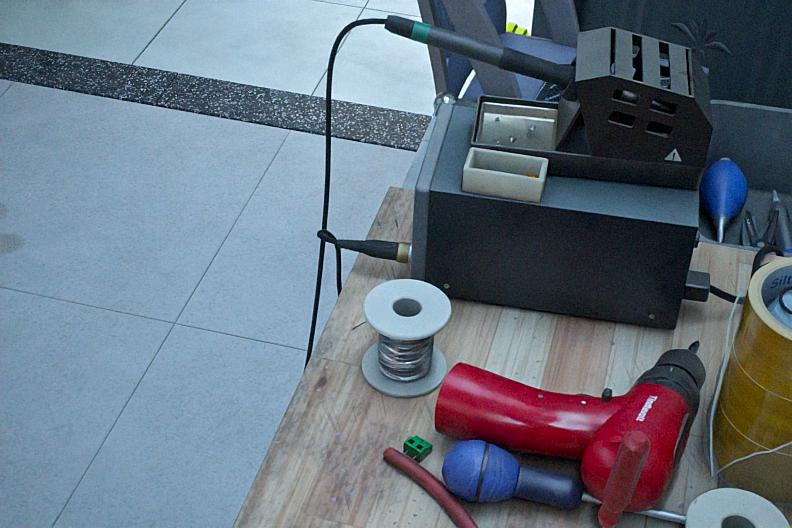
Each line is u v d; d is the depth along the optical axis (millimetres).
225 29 2871
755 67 1917
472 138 984
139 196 2381
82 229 2300
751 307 824
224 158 2485
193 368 2036
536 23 2211
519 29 2774
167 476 1863
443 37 960
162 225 2317
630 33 980
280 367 2045
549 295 1012
